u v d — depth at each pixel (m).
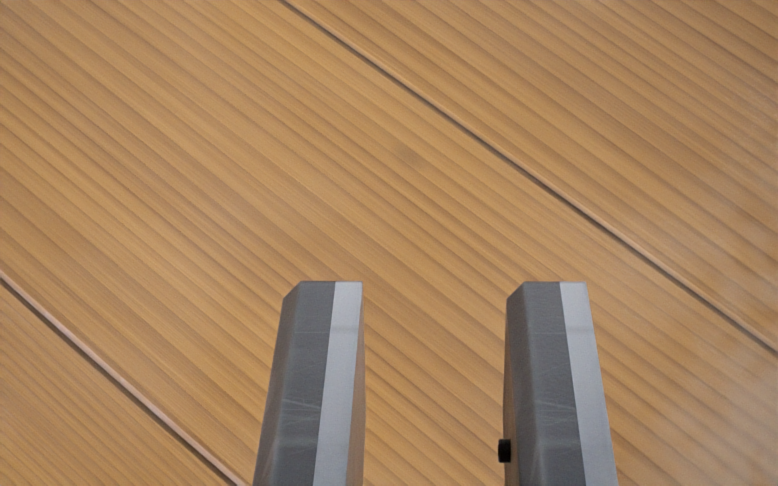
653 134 0.367
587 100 0.372
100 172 0.377
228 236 0.366
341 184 0.369
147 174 0.375
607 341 0.347
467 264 0.358
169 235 0.368
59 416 0.351
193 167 0.375
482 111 0.374
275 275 0.361
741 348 0.343
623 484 0.333
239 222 0.367
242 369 0.352
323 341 0.189
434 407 0.344
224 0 0.394
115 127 0.382
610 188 0.362
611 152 0.366
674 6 0.381
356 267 0.360
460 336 0.350
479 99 0.375
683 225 0.357
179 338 0.356
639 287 0.351
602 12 0.382
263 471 0.168
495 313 0.352
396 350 0.350
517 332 0.193
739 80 0.371
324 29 0.388
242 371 0.352
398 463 0.339
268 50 0.387
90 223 0.371
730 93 0.370
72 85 0.388
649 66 0.375
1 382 0.356
